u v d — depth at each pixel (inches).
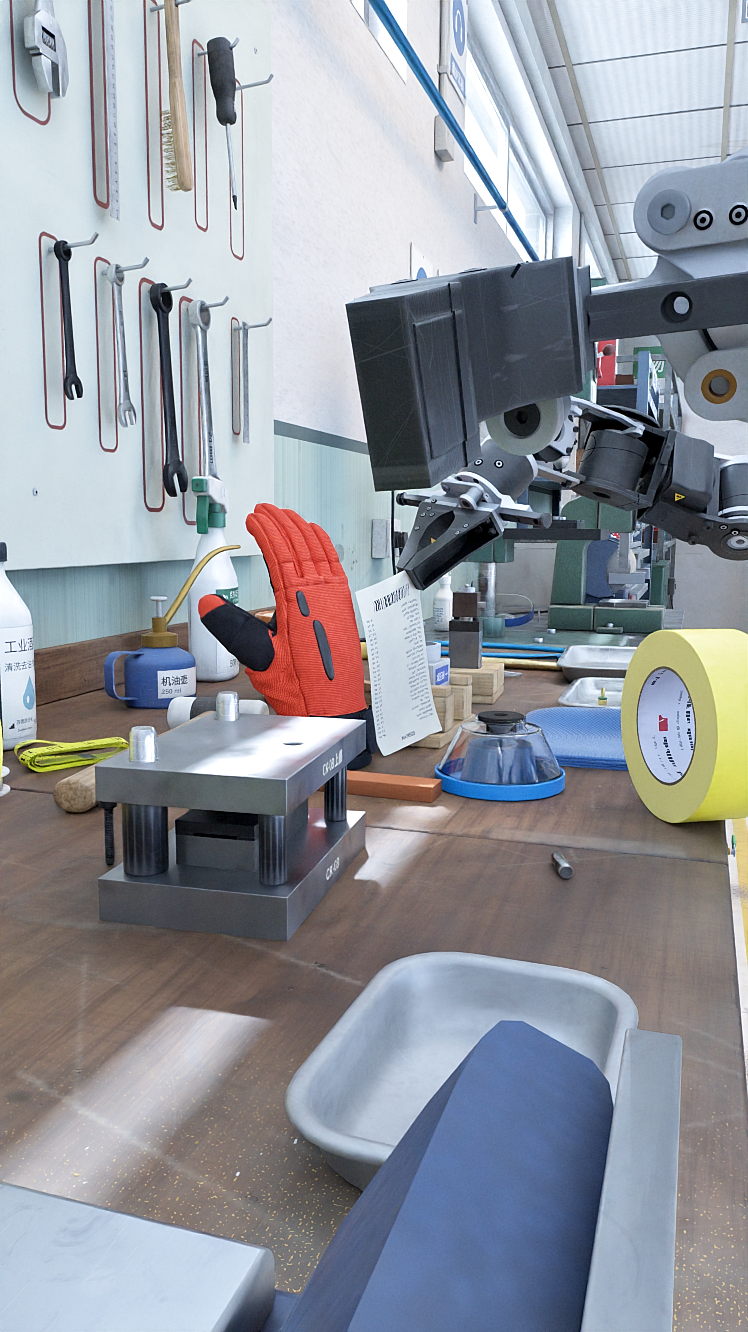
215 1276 5.53
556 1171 4.82
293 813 22.42
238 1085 14.02
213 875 19.92
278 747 21.06
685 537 37.31
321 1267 4.81
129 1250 5.72
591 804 28.37
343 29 75.03
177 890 19.30
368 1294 3.74
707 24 142.26
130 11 45.68
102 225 44.44
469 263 117.33
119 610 49.88
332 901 20.91
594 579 108.74
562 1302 4.08
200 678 49.68
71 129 41.97
